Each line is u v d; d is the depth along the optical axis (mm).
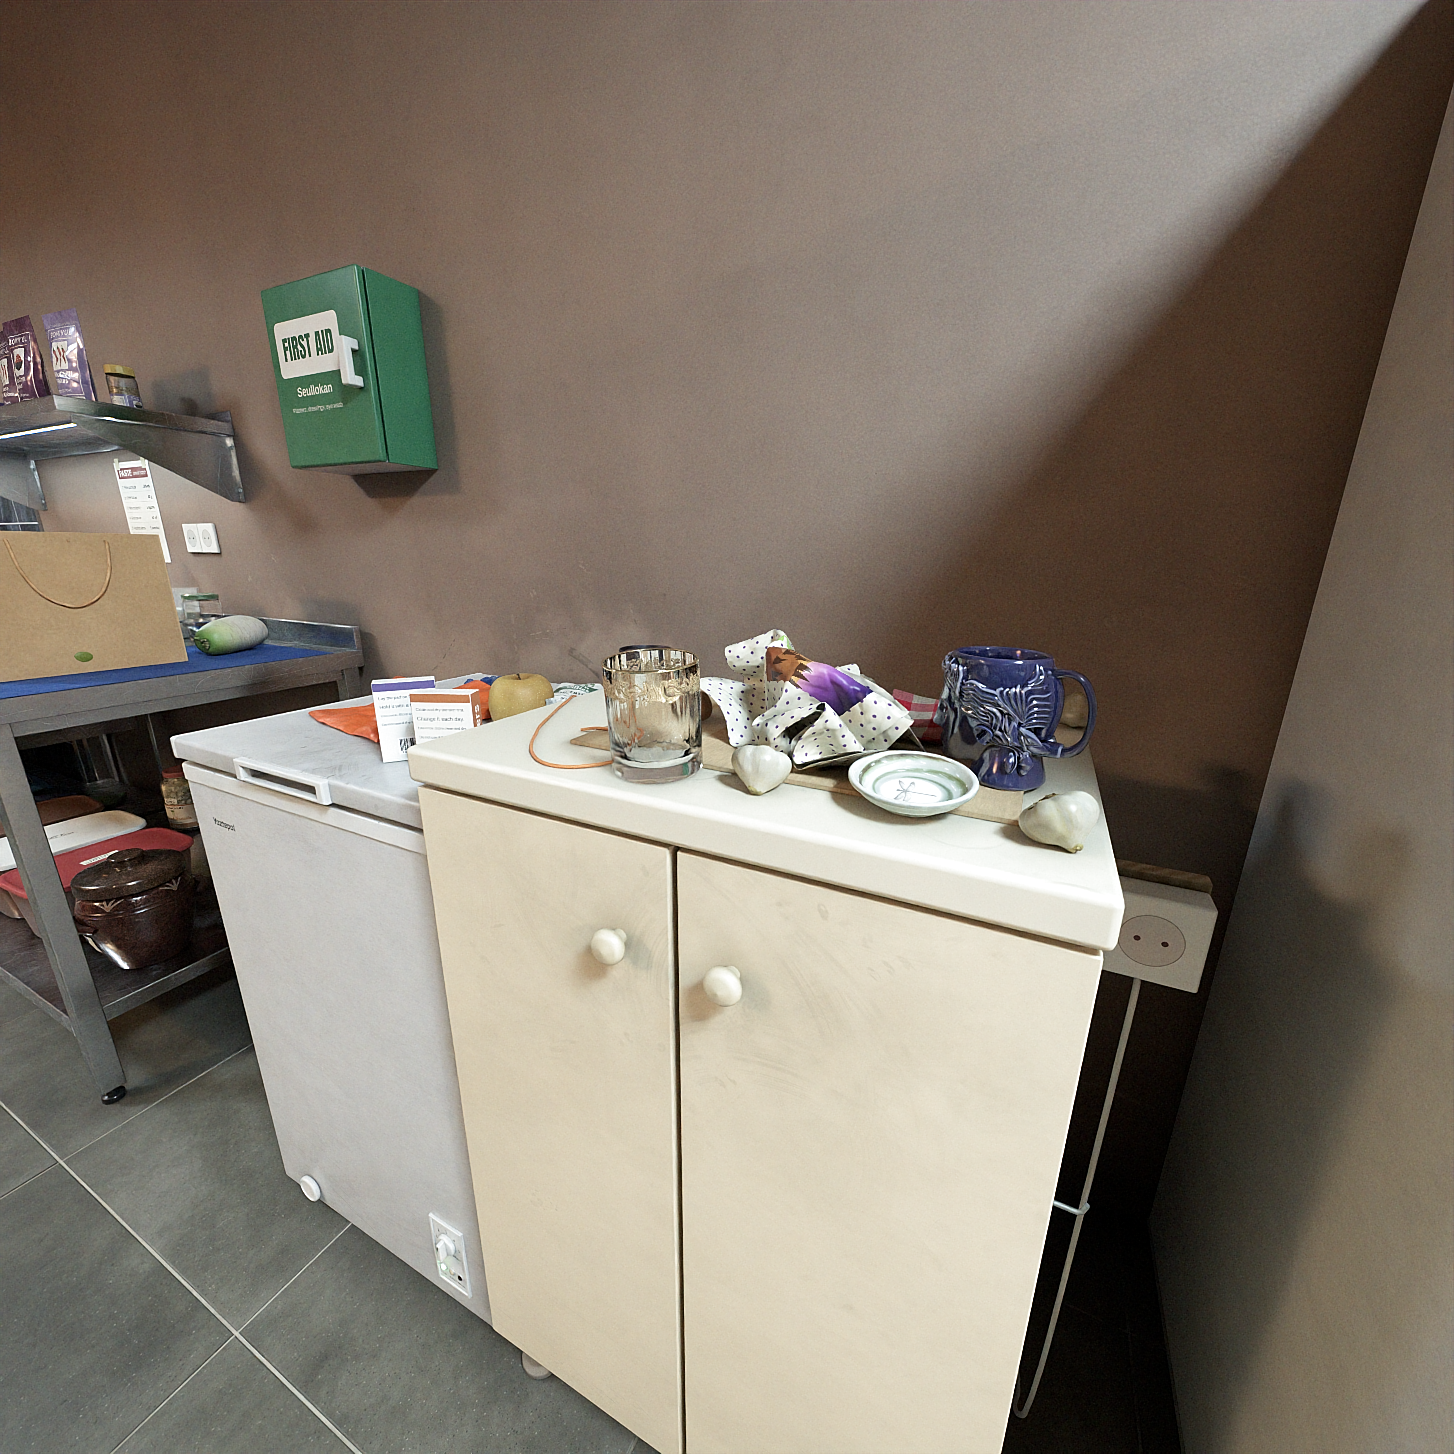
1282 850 739
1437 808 482
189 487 1836
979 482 919
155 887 1382
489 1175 753
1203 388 783
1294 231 714
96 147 1640
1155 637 869
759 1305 589
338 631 1627
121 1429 816
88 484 2098
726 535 1117
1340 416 735
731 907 487
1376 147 672
